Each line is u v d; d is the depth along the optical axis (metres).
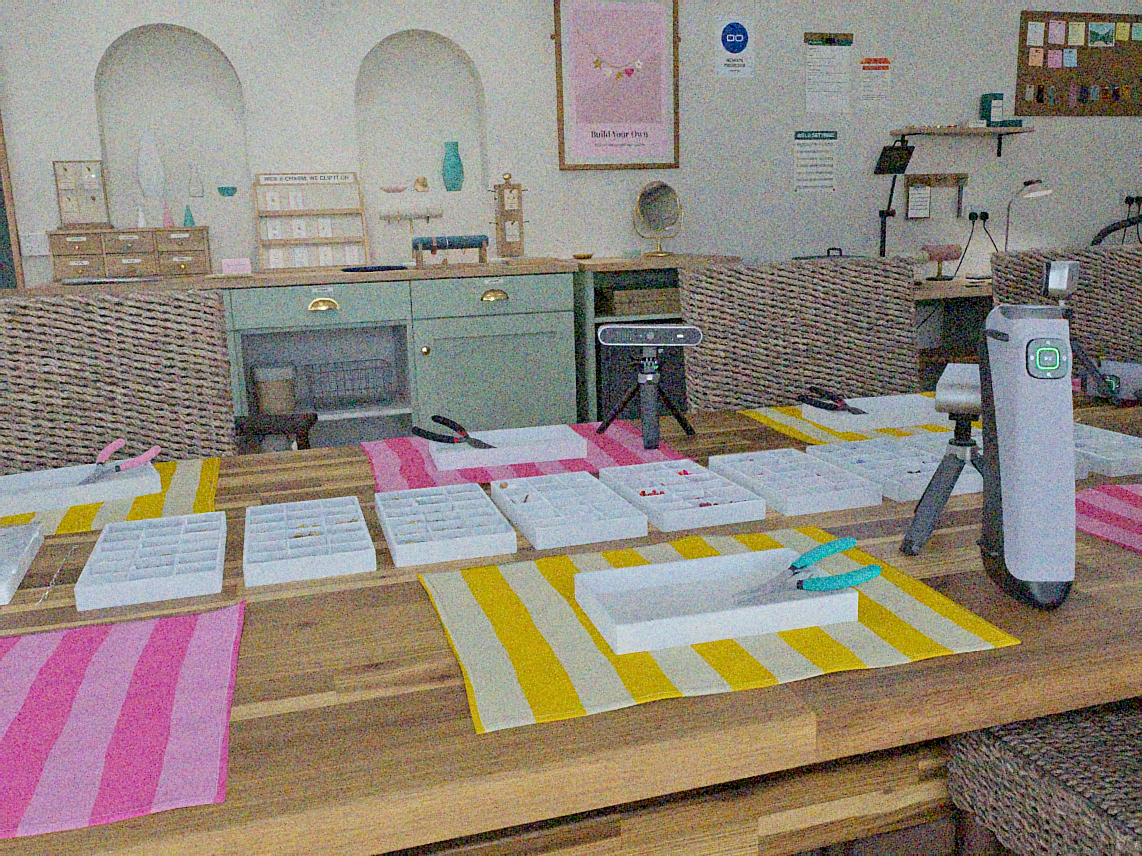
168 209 3.560
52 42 3.408
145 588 0.922
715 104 4.149
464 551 1.015
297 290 3.368
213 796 0.602
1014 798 1.163
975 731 1.222
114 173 3.665
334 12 3.651
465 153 4.024
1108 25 4.624
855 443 1.375
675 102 4.074
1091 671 0.753
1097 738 1.173
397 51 3.873
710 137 4.170
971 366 1.038
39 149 3.458
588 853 1.217
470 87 3.980
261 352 3.785
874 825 1.341
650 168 4.098
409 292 3.480
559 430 1.531
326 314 3.411
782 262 1.806
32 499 1.229
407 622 0.861
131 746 0.666
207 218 3.658
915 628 0.814
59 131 3.465
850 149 4.370
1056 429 0.843
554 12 3.874
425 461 1.429
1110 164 4.791
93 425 1.485
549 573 0.961
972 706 0.725
